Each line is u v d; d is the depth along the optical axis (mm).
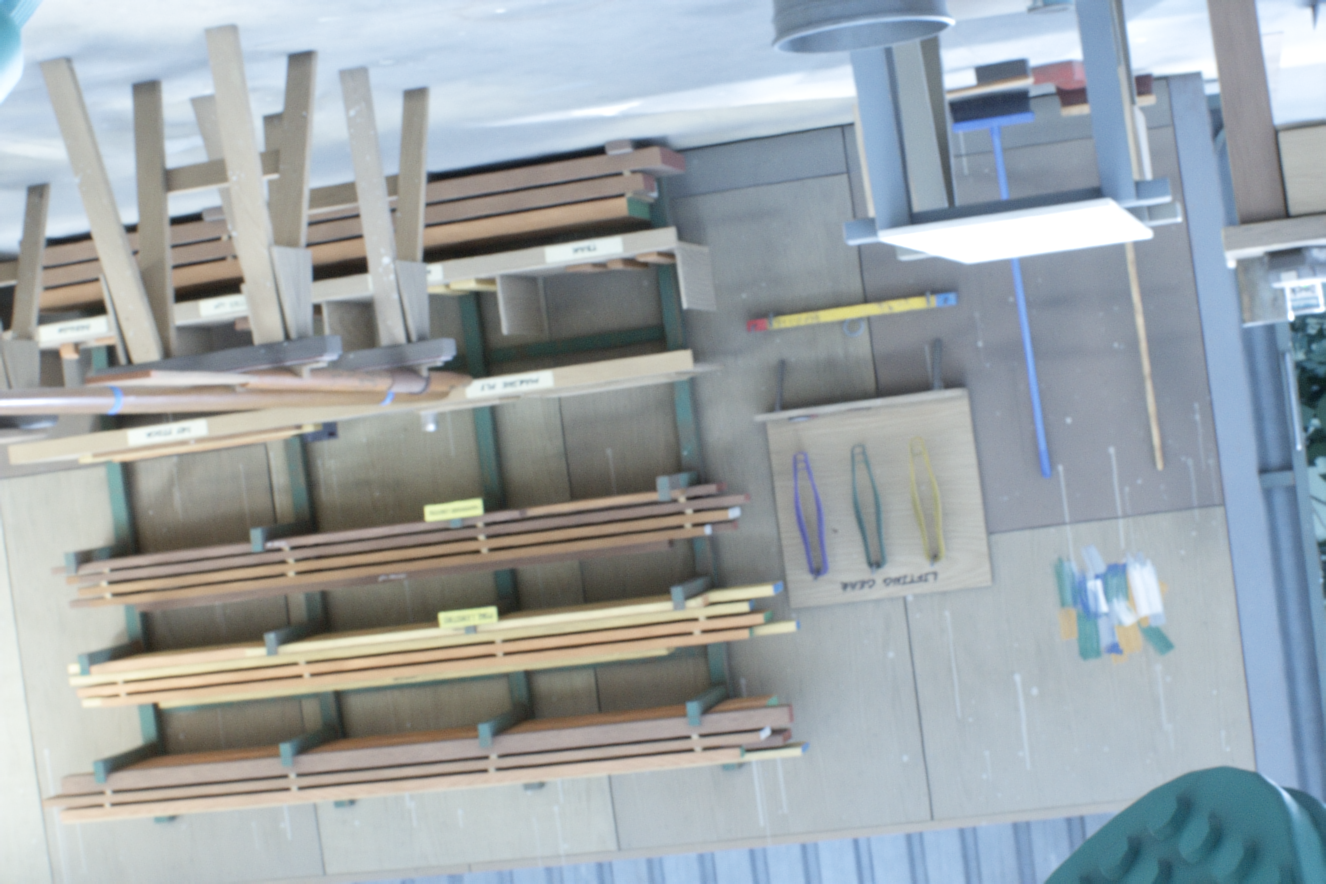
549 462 8644
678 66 6624
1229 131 3763
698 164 8510
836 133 8408
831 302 8425
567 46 6049
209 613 8927
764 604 8497
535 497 8658
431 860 8771
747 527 8503
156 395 5022
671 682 8572
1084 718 8277
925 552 8284
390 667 8575
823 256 8427
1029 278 8283
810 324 8442
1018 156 8281
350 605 8811
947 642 8369
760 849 8784
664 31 6018
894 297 8379
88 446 8422
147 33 5102
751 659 8511
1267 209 3753
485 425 8624
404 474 8757
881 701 8420
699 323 8522
